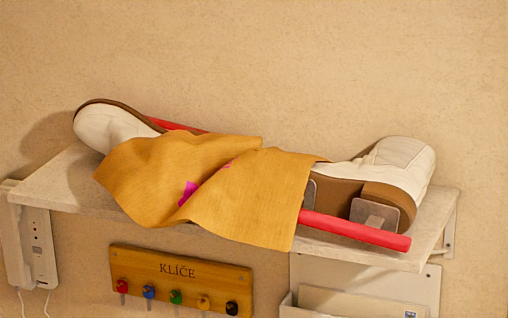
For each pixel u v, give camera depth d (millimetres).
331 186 1525
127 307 2033
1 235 2002
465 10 1519
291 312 1811
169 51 1744
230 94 1735
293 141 1727
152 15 1727
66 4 1784
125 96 1819
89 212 1643
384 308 1784
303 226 1555
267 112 1722
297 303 1861
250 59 1691
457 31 1537
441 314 1760
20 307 2150
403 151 1599
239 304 1900
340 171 1555
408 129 1636
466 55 1548
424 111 1612
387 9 1564
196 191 1513
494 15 1506
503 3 1493
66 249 2030
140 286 1975
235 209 1503
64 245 2027
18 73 1889
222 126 1768
